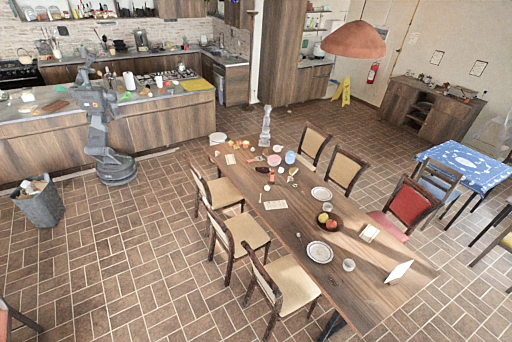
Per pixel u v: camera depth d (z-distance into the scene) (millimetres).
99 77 5387
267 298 2059
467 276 2777
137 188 3637
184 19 6095
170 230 3090
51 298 2420
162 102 3898
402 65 5294
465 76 4468
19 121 3132
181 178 3845
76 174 3802
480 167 3045
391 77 5082
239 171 2776
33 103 3474
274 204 2407
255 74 5675
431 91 4557
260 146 3182
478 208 3610
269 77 5381
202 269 2713
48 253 2784
